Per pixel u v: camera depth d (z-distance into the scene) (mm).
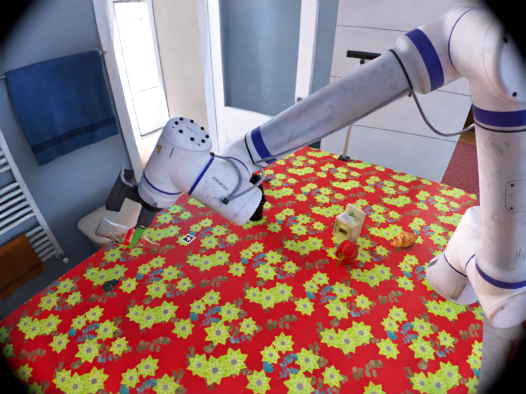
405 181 1407
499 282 528
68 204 1493
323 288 858
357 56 1274
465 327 721
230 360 672
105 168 1635
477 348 662
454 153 3639
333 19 1669
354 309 794
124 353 675
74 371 621
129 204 1634
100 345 688
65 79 1179
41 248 1348
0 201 1102
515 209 423
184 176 523
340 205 1228
